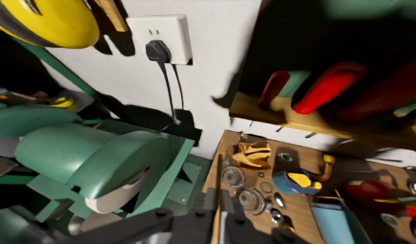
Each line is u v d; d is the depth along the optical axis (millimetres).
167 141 285
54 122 340
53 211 133
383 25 123
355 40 138
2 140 281
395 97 131
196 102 396
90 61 378
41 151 230
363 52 145
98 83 491
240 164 393
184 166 1118
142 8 204
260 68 201
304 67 179
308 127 188
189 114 484
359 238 231
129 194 242
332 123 187
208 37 212
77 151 225
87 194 153
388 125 178
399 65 145
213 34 205
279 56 176
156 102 481
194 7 181
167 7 192
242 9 167
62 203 139
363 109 158
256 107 220
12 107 293
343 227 243
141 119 728
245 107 222
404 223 281
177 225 62
